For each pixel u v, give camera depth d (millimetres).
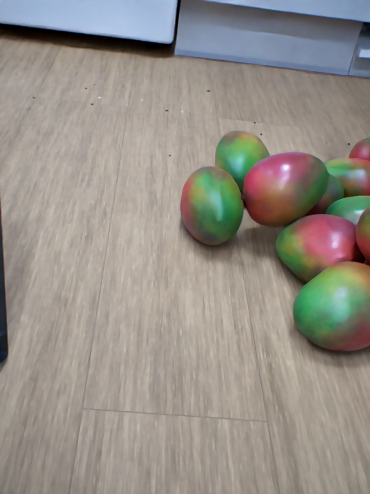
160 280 758
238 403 609
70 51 1449
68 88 1251
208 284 764
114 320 687
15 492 499
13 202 865
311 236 751
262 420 595
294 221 795
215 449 560
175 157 1050
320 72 1563
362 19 1431
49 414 568
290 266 773
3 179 914
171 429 572
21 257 761
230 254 826
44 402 579
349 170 903
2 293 567
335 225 751
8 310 678
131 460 539
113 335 667
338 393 637
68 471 522
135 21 1425
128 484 519
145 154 1044
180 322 698
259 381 637
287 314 735
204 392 615
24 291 708
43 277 734
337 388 643
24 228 815
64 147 1027
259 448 567
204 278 773
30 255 767
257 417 597
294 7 1412
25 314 676
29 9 1406
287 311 740
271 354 673
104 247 802
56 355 631
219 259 812
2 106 1135
